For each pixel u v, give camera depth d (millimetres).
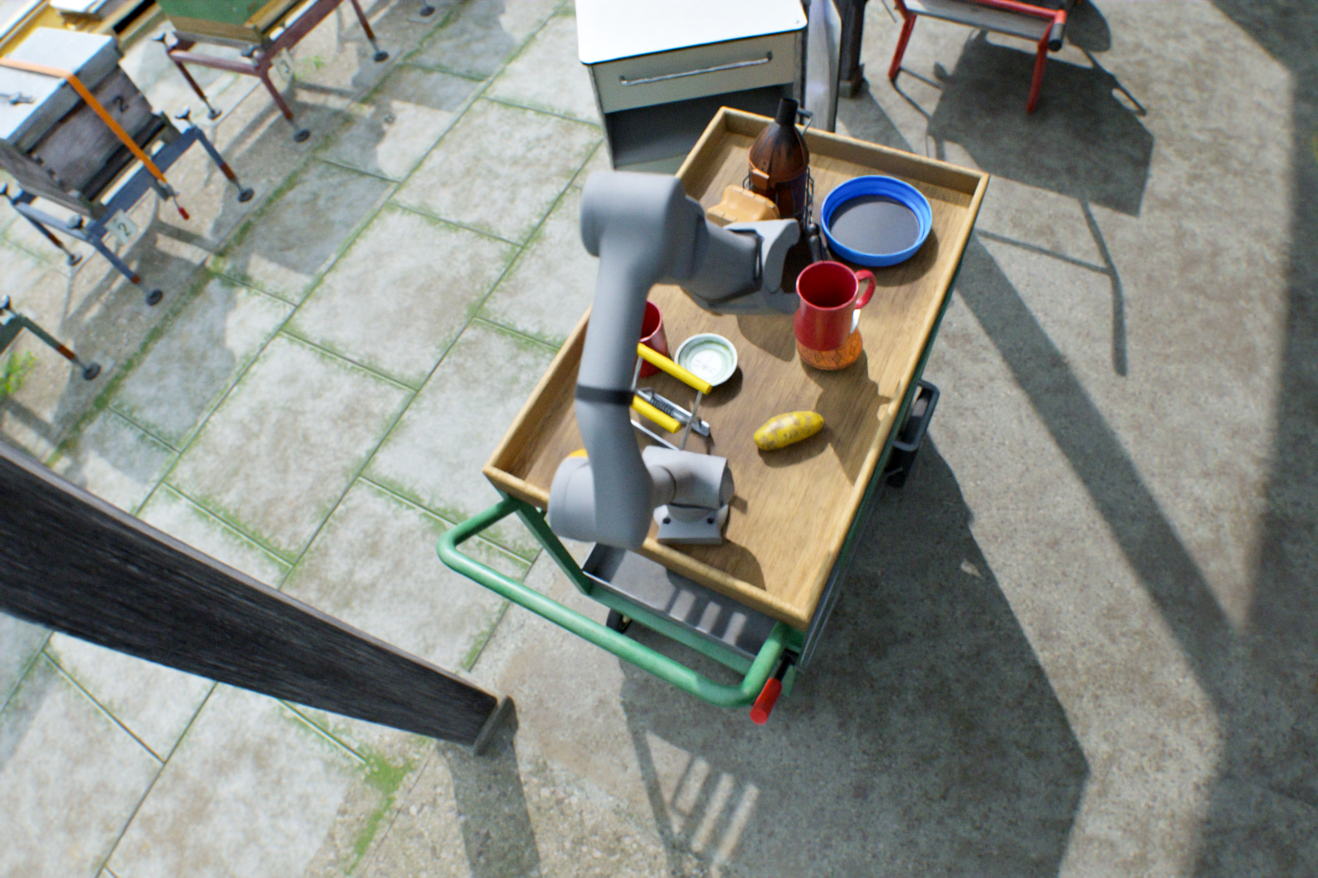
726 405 1087
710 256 636
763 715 859
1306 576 1585
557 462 1076
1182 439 1789
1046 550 1706
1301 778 1386
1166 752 1462
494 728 1641
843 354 1058
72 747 1748
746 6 1420
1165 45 2502
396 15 3159
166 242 2630
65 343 2456
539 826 1559
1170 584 1627
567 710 1670
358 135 2764
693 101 1702
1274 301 1943
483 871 1526
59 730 1774
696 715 1631
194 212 2689
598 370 519
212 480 2090
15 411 2337
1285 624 1543
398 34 3077
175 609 736
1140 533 1694
